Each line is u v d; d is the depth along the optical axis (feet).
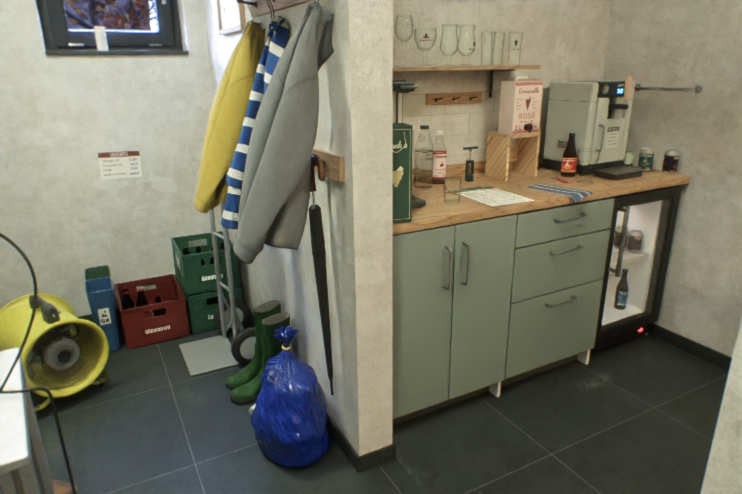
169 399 7.953
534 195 7.351
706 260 8.556
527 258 7.269
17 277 9.509
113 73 9.324
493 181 8.270
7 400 2.925
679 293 9.055
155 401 7.910
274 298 8.671
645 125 9.105
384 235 5.701
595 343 8.842
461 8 7.925
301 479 6.372
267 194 5.165
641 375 8.394
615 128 8.548
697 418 7.363
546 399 7.827
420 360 6.867
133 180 9.959
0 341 7.905
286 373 6.381
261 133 5.307
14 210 9.202
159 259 10.589
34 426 3.550
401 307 6.474
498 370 7.634
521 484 6.249
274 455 6.529
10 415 2.797
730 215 8.118
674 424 7.248
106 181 9.750
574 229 7.553
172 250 10.659
